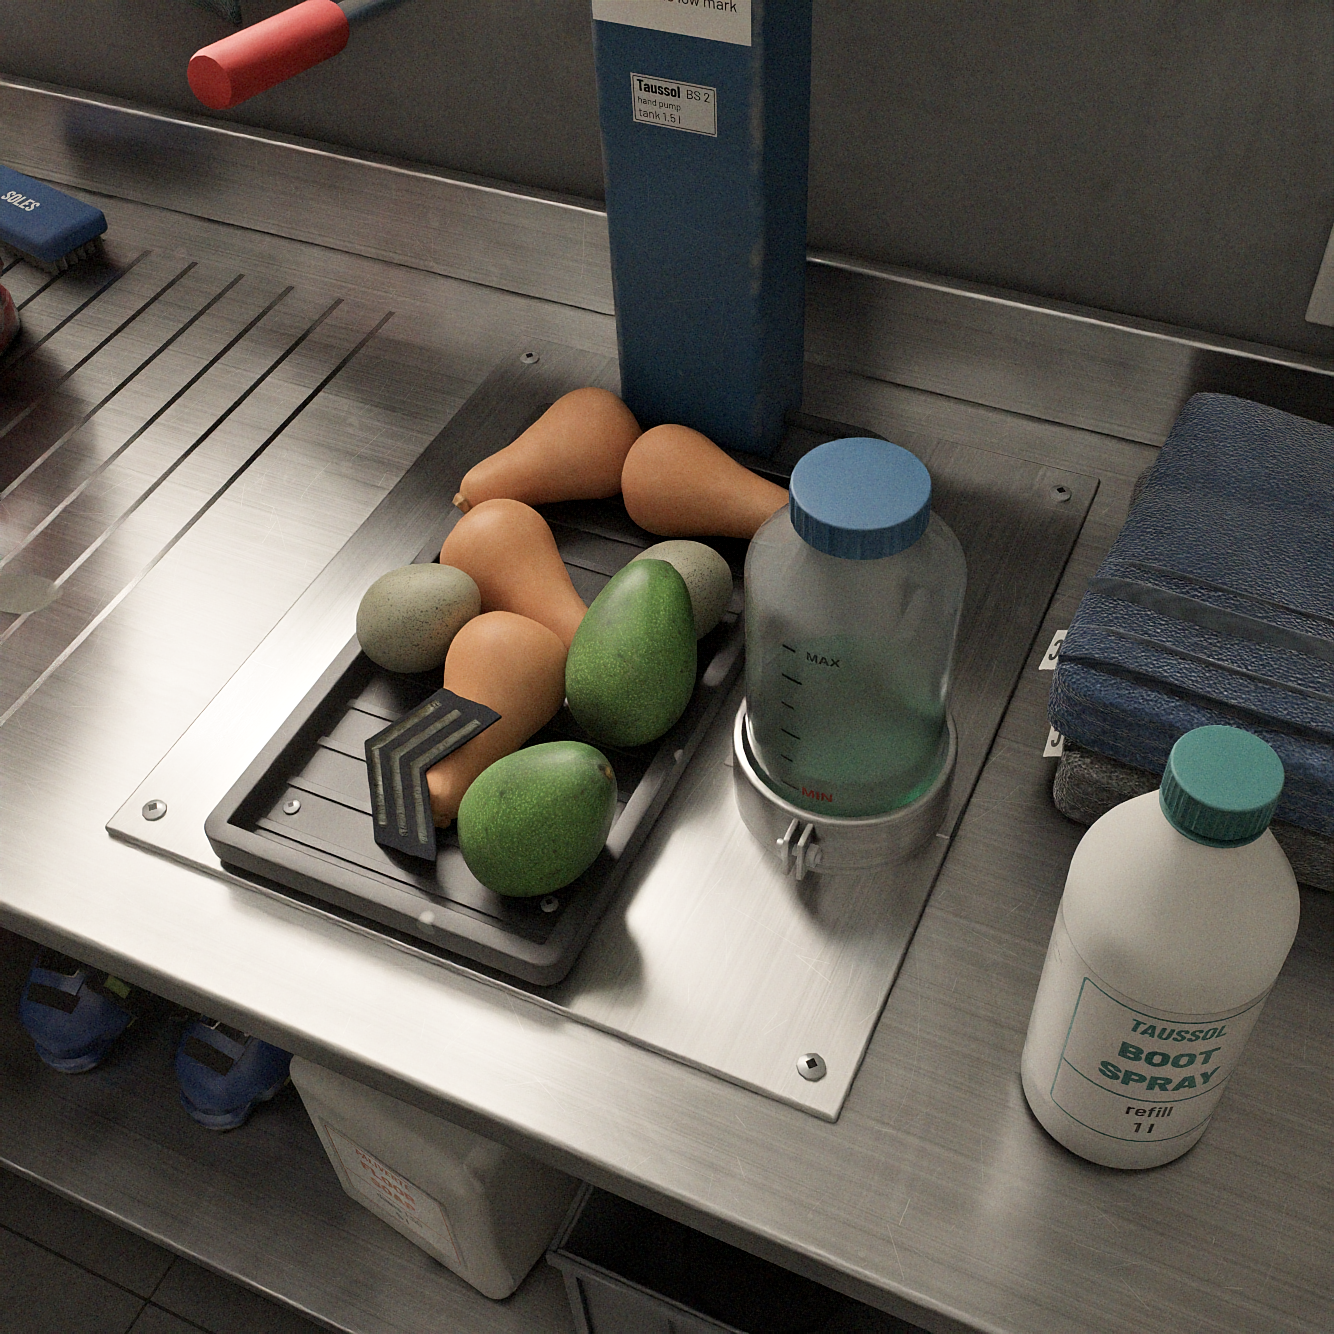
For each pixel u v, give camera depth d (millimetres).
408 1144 1144
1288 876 580
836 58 958
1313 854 767
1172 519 831
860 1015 742
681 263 908
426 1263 1317
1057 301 986
